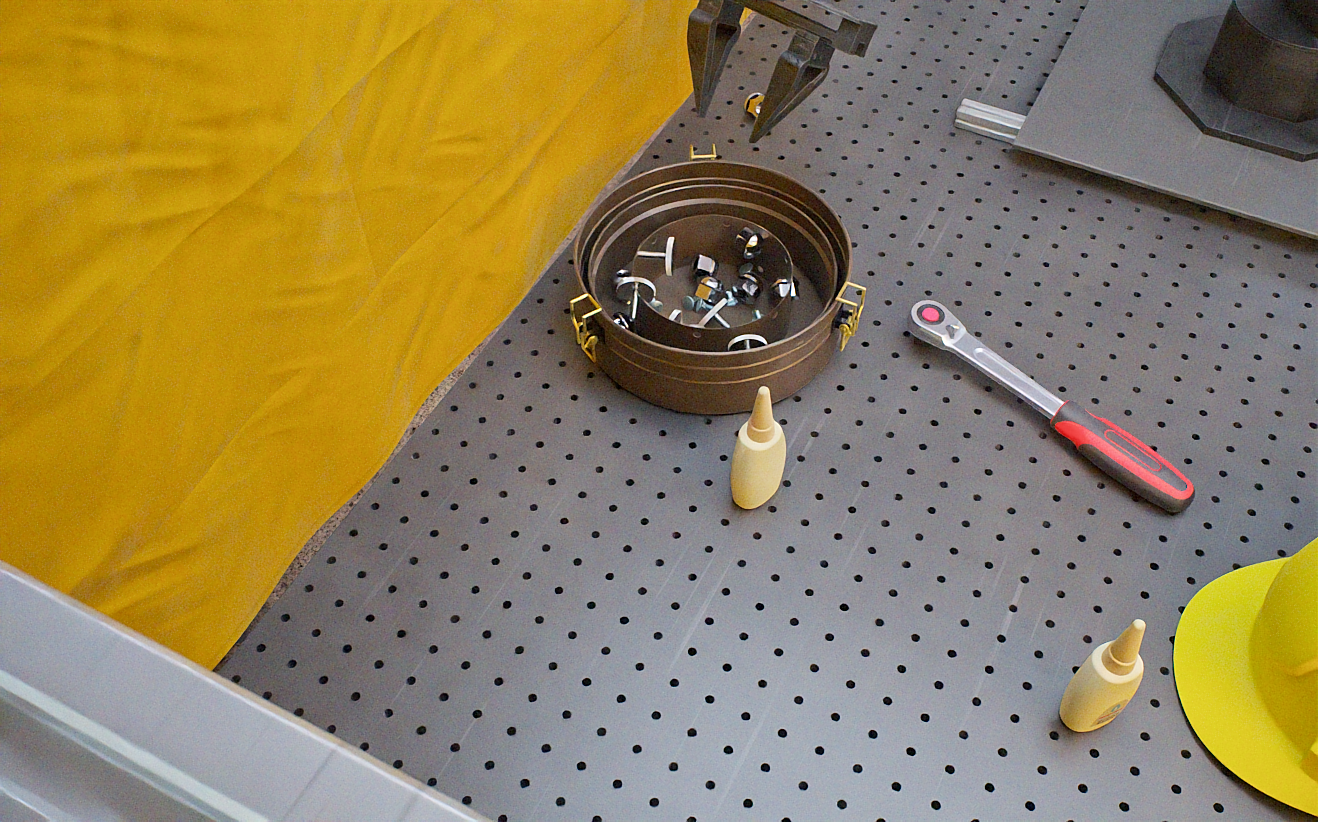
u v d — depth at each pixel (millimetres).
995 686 801
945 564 859
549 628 829
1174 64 1156
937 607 838
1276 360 975
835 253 990
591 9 960
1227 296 1018
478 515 885
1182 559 861
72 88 548
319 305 769
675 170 1012
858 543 870
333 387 818
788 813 750
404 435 1927
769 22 1260
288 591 847
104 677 175
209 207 655
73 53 542
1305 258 1046
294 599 843
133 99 583
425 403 1967
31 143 536
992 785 762
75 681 174
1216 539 871
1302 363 973
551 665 817
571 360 977
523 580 852
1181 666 805
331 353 801
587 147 1042
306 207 722
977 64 1215
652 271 1018
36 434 599
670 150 1135
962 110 1138
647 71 1090
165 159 615
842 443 925
